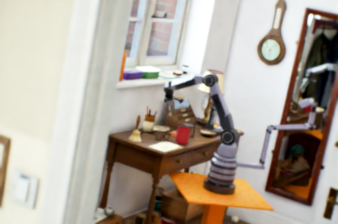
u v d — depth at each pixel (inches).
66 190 70.67
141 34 193.10
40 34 71.30
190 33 212.18
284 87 218.60
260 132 223.78
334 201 125.78
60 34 70.06
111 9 68.54
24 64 72.65
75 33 68.25
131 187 194.24
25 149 73.53
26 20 72.05
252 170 226.22
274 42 217.82
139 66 195.45
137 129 174.19
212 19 209.84
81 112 69.19
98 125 71.09
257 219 225.91
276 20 216.85
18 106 73.51
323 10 210.48
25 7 71.97
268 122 222.17
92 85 69.18
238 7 223.35
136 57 194.01
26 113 73.05
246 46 223.66
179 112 198.30
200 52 211.08
